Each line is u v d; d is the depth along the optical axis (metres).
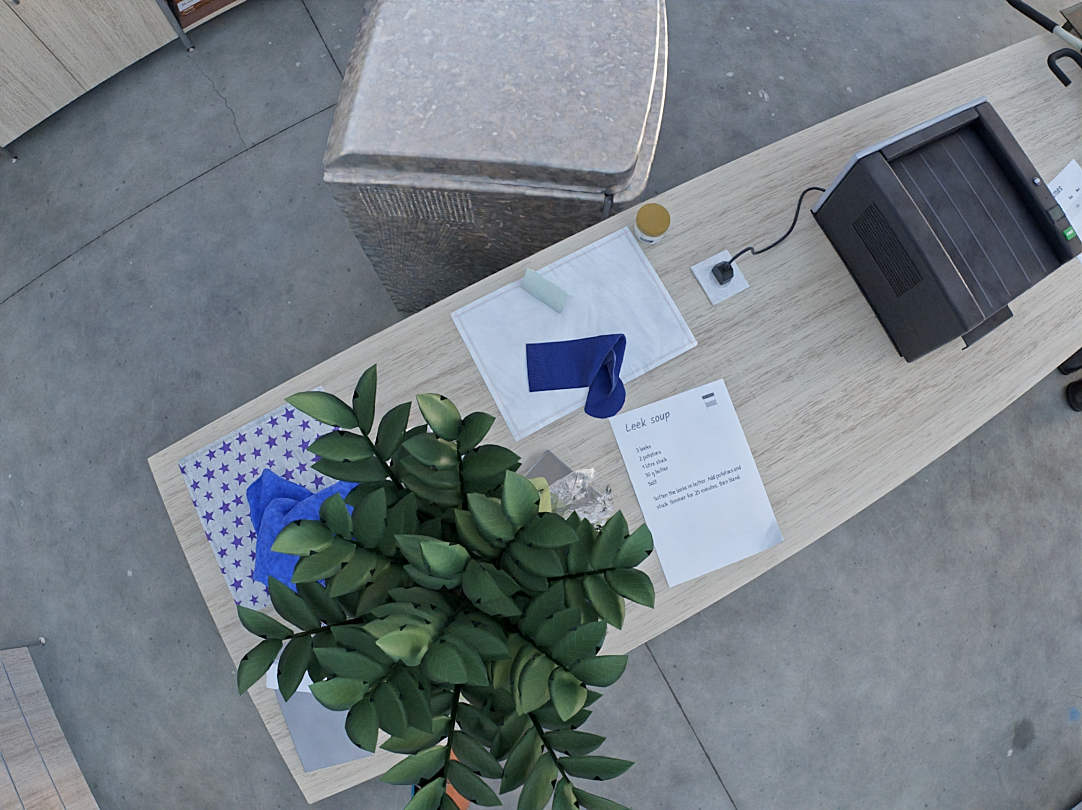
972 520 2.092
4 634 2.007
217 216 2.302
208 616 2.038
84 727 1.952
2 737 1.587
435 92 1.301
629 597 0.692
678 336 1.225
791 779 1.937
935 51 2.464
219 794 1.922
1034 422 2.157
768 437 1.191
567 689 0.656
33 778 1.613
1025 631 2.013
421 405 0.708
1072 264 1.263
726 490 1.172
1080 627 2.008
